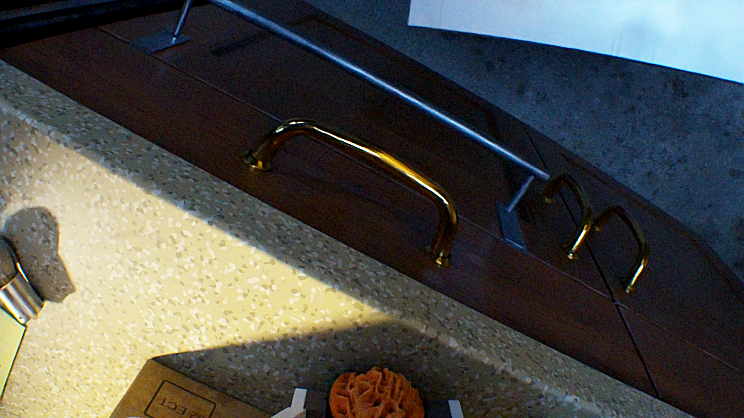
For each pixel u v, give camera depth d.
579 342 0.338
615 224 0.692
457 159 0.551
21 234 0.225
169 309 0.231
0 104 0.199
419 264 0.321
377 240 0.321
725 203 1.096
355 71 0.437
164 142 0.293
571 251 0.472
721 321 0.570
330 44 0.721
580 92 1.040
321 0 1.021
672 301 0.543
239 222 0.218
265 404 0.248
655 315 0.459
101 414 0.269
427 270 0.320
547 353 0.251
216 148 0.317
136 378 0.230
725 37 0.266
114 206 0.212
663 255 0.684
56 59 0.308
